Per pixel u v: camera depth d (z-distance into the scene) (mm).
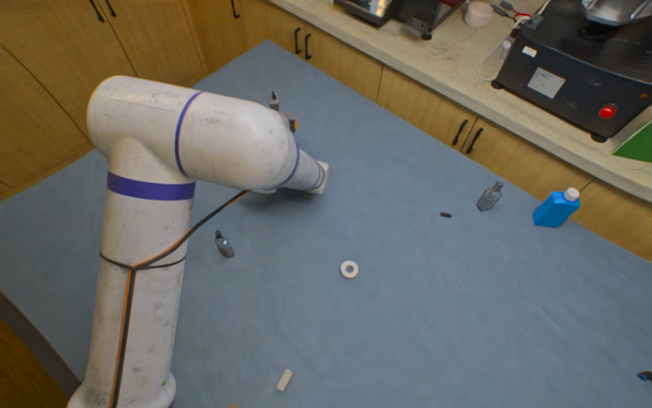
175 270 615
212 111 522
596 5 1045
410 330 1044
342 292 1096
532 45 1114
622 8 1014
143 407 632
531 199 1290
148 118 524
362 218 1230
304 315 1058
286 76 1589
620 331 1062
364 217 1233
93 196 1246
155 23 2040
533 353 1020
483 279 1130
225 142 511
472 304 1088
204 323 1038
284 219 1220
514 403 955
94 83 1964
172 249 587
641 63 1039
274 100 1242
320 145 1393
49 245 1149
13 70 1703
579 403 964
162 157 540
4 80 1703
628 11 1018
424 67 1344
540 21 1113
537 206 1275
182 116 520
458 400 954
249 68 1609
